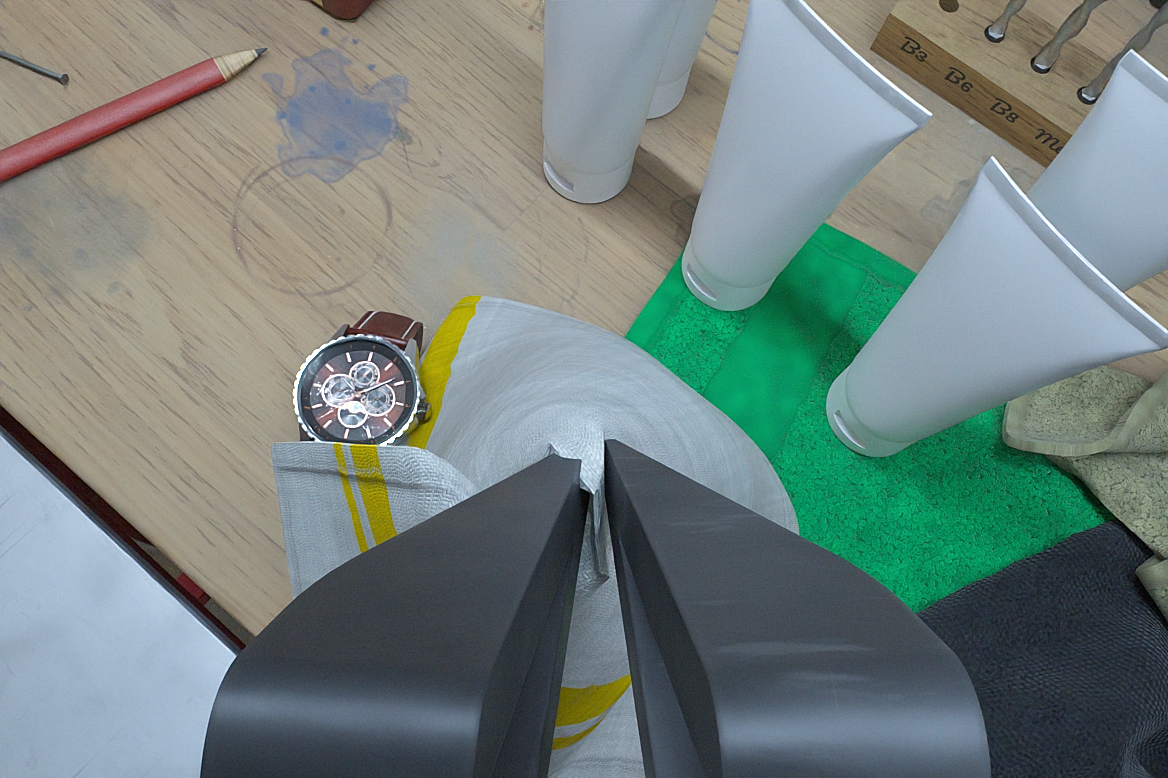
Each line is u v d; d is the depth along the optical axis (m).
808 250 0.411
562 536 0.114
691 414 0.278
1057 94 0.421
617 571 0.134
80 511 0.491
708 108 0.434
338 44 0.427
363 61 0.426
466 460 0.192
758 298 0.394
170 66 0.417
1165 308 0.423
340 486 0.193
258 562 0.357
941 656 0.073
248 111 0.413
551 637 0.118
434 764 0.068
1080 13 0.389
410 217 0.405
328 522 0.209
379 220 0.403
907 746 0.069
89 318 0.379
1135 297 0.423
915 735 0.069
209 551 0.357
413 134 0.417
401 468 0.157
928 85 0.446
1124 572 0.371
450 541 0.099
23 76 0.409
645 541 0.103
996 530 0.380
